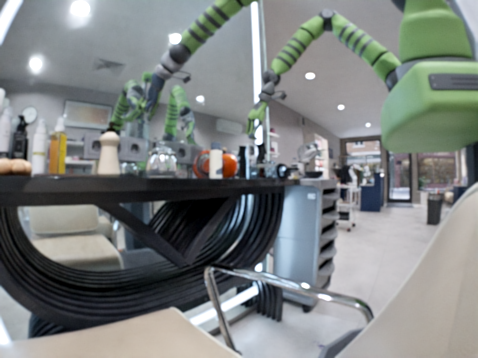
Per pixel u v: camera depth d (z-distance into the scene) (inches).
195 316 33.97
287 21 71.62
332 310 45.11
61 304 14.09
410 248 78.75
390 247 85.67
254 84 48.05
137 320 15.55
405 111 10.35
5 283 8.94
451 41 6.33
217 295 16.47
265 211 42.56
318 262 44.40
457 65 6.37
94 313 16.38
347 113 188.07
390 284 51.86
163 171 21.97
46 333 13.47
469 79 5.98
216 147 28.19
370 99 146.00
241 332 39.50
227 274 32.32
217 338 37.15
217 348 13.40
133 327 14.29
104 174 20.80
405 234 102.49
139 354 11.14
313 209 45.71
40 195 12.87
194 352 12.54
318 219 44.62
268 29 78.10
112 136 21.38
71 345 9.49
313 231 45.49
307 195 46.83
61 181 12.59
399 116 11.34
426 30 7.21
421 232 100.23
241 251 39.00
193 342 13.78
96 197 17.02
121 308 20.17
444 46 6.77
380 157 267.50
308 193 46.67
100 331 12.47
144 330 14.23
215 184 24.73
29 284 12.44
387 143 17.91
